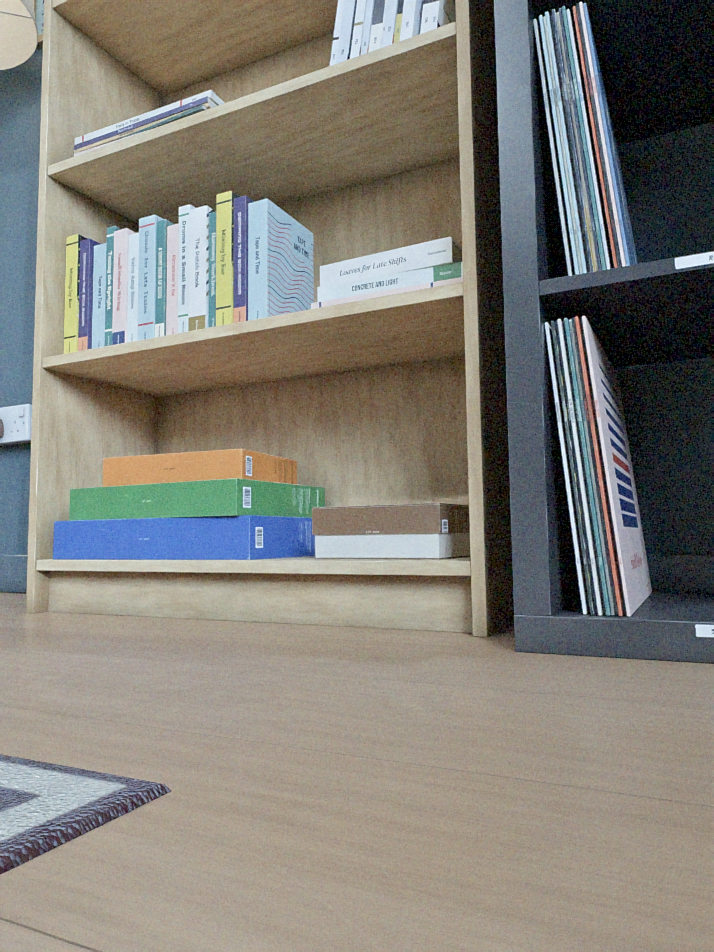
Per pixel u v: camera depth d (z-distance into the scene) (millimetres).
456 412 1172
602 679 578
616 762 367
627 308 787
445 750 391
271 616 996
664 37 854
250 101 1049
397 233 1247
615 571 701
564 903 227
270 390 1344
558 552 762
